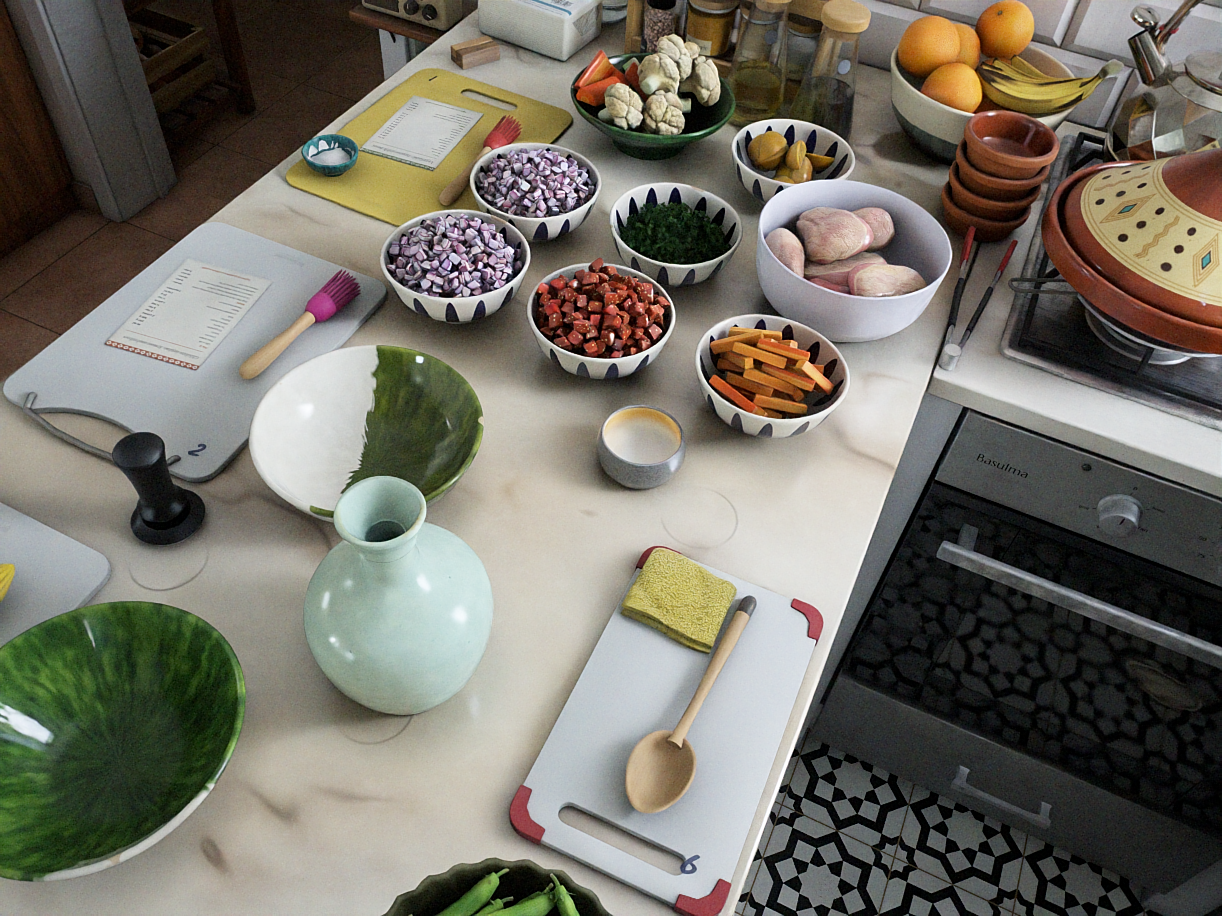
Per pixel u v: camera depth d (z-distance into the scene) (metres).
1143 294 0.969
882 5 1.436
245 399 0.967
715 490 0.941
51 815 0.681
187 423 0.943
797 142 1.204
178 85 2.795
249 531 0.877
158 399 0.960
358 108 1.330
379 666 0.686
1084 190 1.062
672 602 0.833
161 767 0.714
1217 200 0.955
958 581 1.267
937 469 1.186
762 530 0.914
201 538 0.869
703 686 0.782
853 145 1.349
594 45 1.483
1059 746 1.411
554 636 0.828
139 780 0.706
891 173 1.310
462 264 1.002
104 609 0.727
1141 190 1.003
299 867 0.696
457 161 1.257
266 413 0.872
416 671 0.692
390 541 0.637
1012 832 1.714
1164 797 1.387
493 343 1.052
